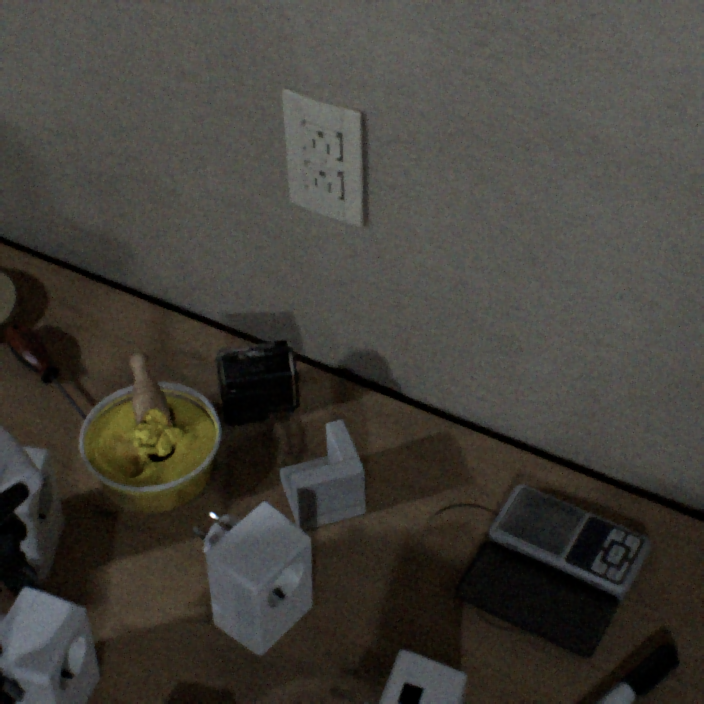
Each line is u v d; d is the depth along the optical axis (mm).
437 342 1224
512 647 1097
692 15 895
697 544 1158
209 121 1184
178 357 1313
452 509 1188
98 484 1214
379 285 1213
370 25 1030
